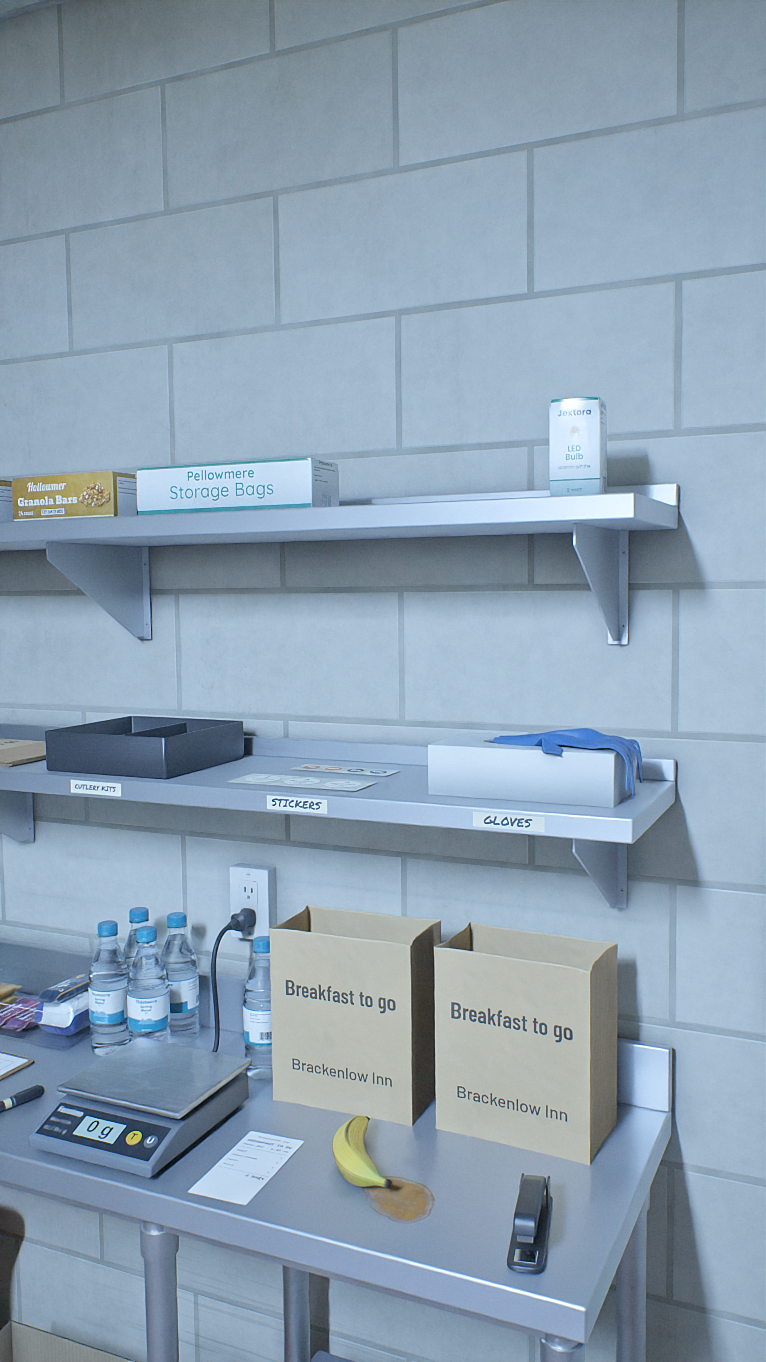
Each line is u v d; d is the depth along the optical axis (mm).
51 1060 1720
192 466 1534
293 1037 1563
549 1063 1410
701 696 1489
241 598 1781
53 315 1894
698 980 1521
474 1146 1440
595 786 1333
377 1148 1438
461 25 1556
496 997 1438
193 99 1746
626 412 1502
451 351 1599
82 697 1933
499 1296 1155
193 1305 1935
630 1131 1474
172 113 1764
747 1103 1506
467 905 1657
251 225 1720
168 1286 1395
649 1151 1422
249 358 1740
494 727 1617
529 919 1617
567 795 1348
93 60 1819
